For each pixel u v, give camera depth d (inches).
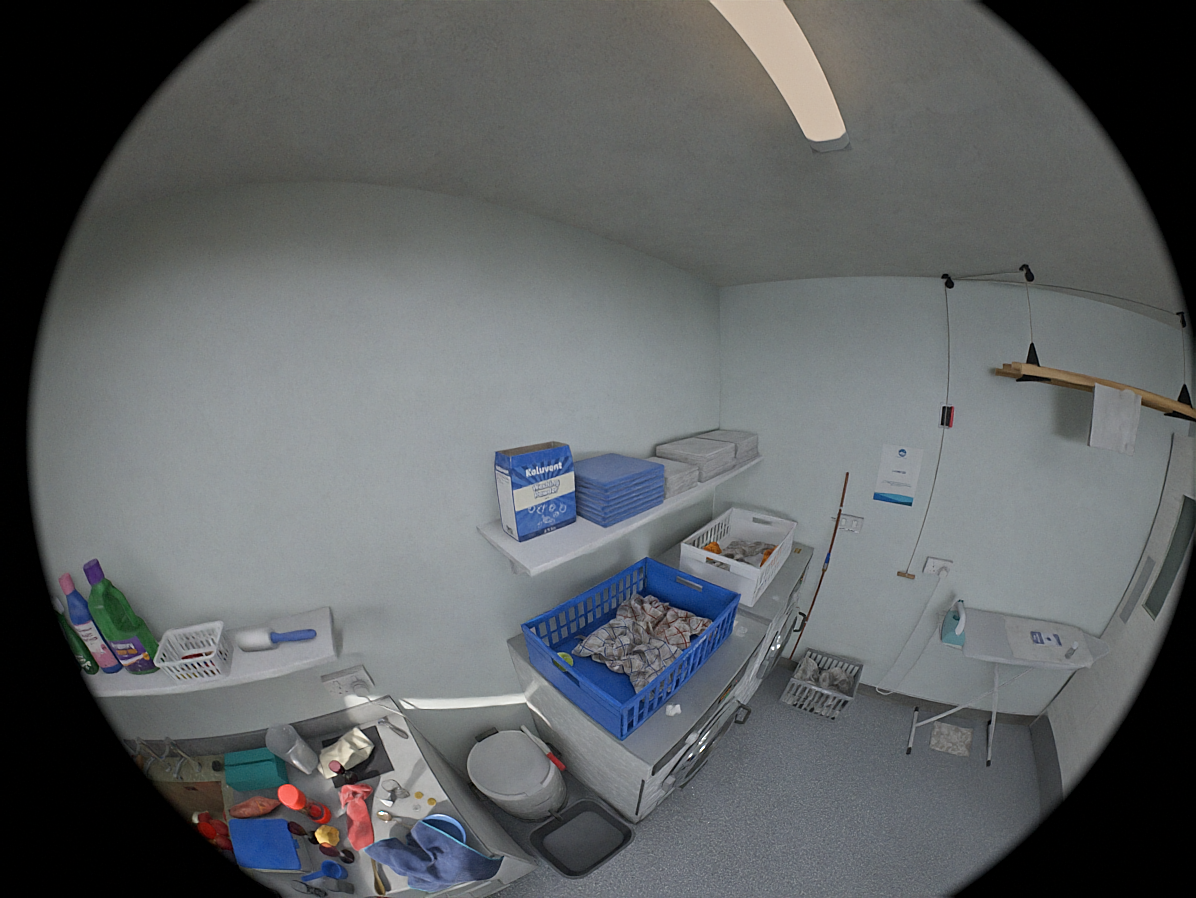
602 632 36.10
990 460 32.26
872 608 49.77
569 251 37.28
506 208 29.88
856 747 34.51
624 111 15.41
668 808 31.25
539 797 25.00
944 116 6.16
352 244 19.80
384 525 26.37
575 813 29.68
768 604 43.03
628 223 36.33
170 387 9.55
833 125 10.67
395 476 26.96
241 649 11.24
